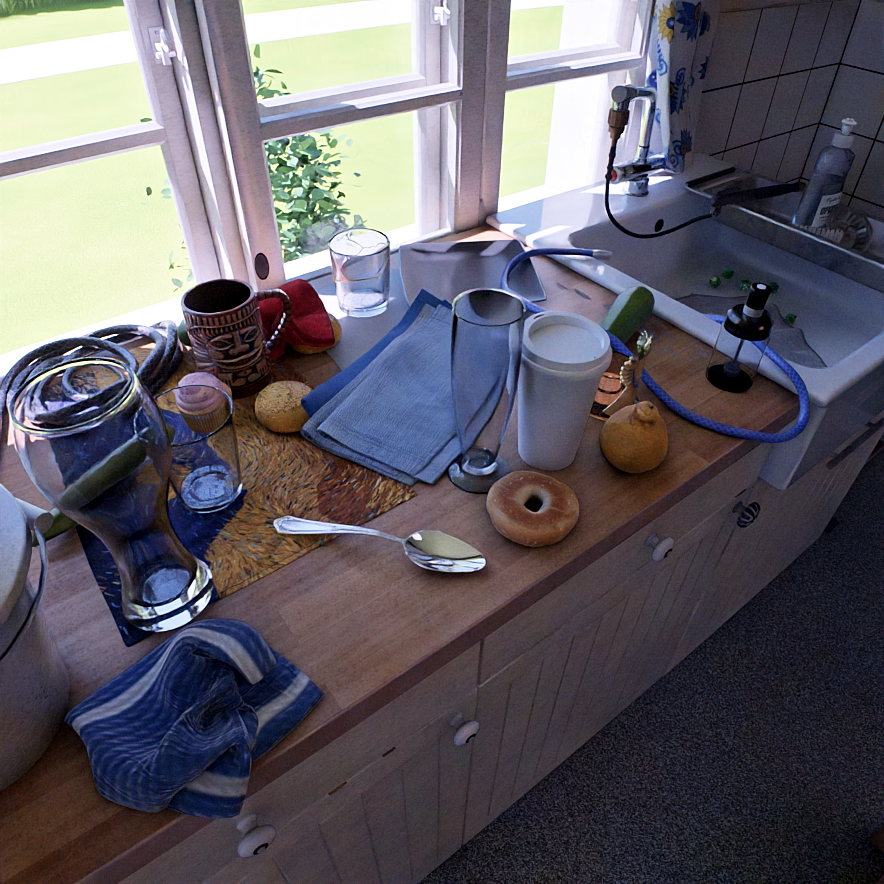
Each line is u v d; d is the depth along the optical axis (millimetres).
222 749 437
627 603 842
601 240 1138
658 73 1108
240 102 790
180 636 504
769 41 1408
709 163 1356
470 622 556
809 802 1208
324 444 702
